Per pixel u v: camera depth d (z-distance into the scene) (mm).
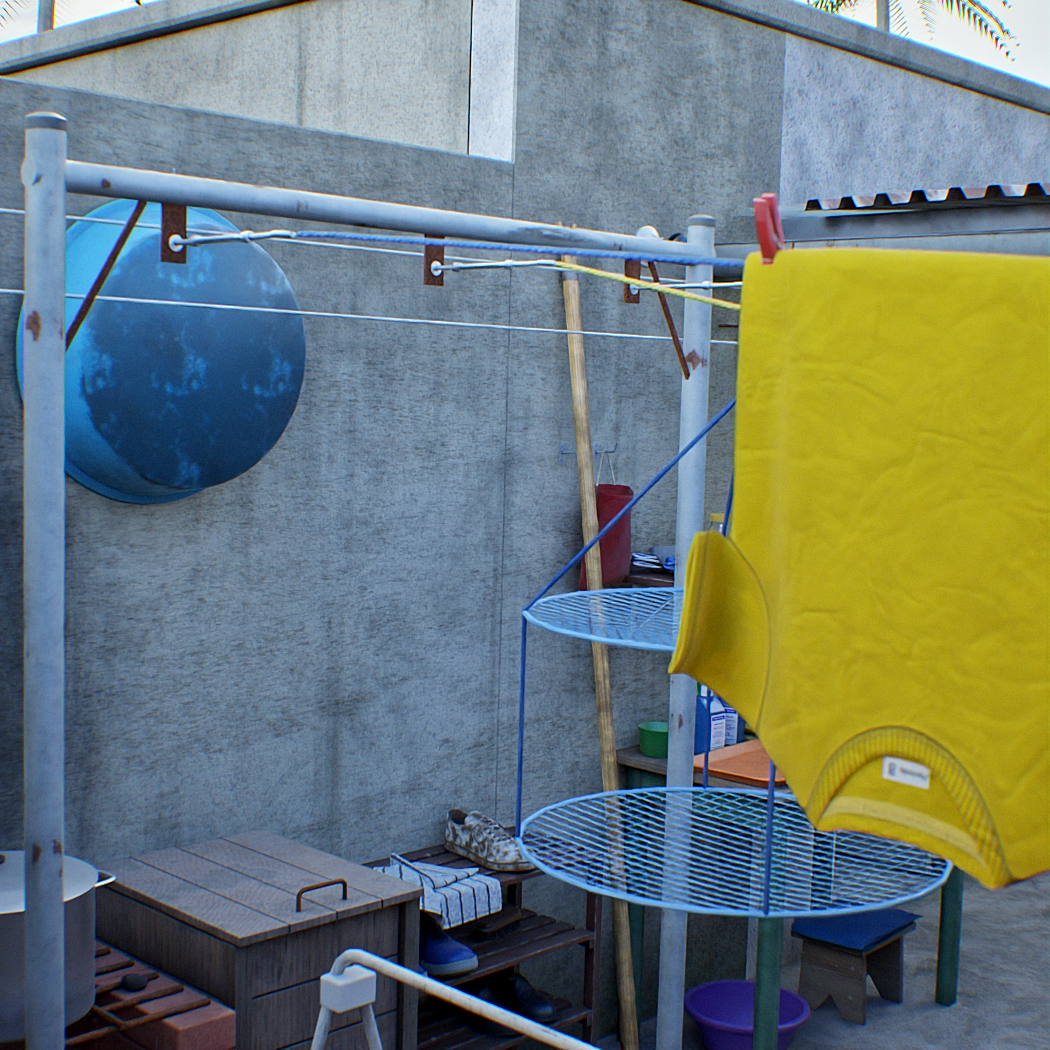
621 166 3808
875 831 1172
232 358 2846
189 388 2792
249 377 2879
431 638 3489
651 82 3861
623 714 3982
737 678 1291
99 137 2811
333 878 2849
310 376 3192
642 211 3876
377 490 3343
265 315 2882
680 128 3953
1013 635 1084
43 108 2729
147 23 4443
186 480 2818
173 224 1793
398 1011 2827
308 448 3203
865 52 4478
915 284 1122
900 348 1135
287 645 3206
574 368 3652
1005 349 1077
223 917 2623
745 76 4124
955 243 3560
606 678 3640
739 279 4176
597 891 1599
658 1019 2580
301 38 4057
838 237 4079
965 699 1111
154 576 2969
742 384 1240
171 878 2819
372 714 3385
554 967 3874
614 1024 4060
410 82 3774
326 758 3304
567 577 3791
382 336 3318
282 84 4120
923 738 1136
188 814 3067
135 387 2714
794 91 4283
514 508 3642
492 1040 3369
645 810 3954
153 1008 2504
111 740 2931
